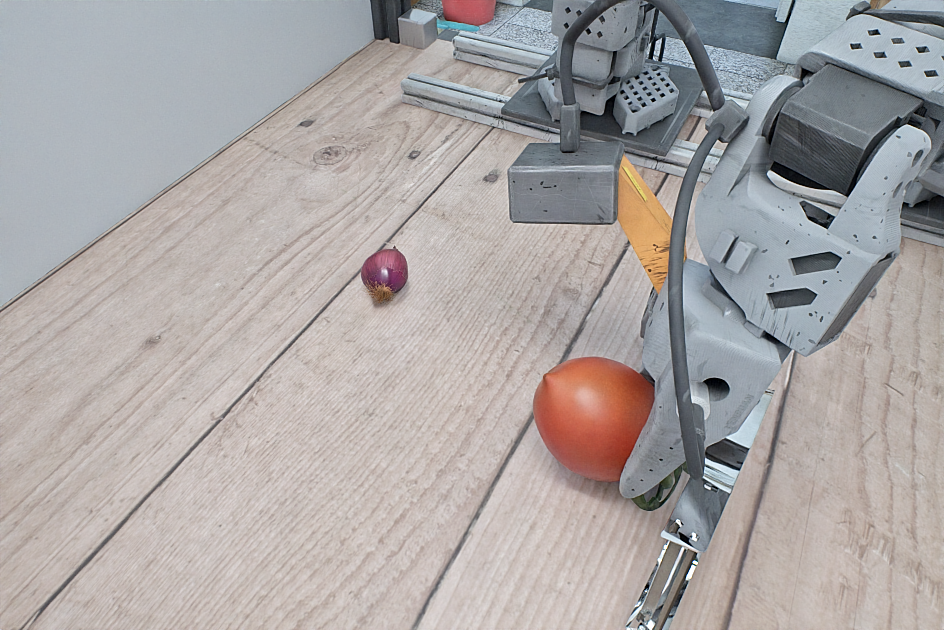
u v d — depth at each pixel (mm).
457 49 639
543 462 338
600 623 284
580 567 301
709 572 299
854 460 337
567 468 336
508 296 420
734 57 2279
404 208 483
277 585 296
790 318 220
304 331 401
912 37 216
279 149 538
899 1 242
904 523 314
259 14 528
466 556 305
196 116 506
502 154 530
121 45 431
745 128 223
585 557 304
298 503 324
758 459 338
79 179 436
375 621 285
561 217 256
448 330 401
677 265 183
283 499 325
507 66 622
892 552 304
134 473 336
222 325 405
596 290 423
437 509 321
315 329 402
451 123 563
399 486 330
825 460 338
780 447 343
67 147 422
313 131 556
